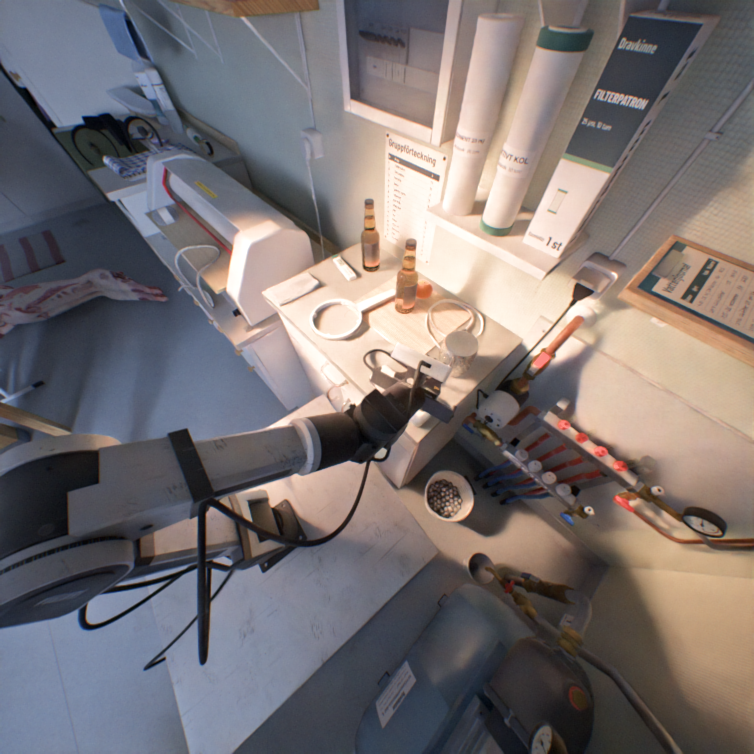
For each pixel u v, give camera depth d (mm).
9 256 2339
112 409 1603
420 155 690
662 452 672
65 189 2562
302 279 898
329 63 729
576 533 1190
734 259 413
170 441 206
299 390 1462
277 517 443
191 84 1355
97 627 284
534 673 604
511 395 812
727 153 370
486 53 379
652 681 719
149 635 1087
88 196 2685
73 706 984
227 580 486
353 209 1009
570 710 559
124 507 168
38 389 1667
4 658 1047
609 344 627
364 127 767
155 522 187
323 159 969
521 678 608
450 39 435
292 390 1418
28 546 148
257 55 907
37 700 991
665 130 396
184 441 208
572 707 556
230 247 1057
